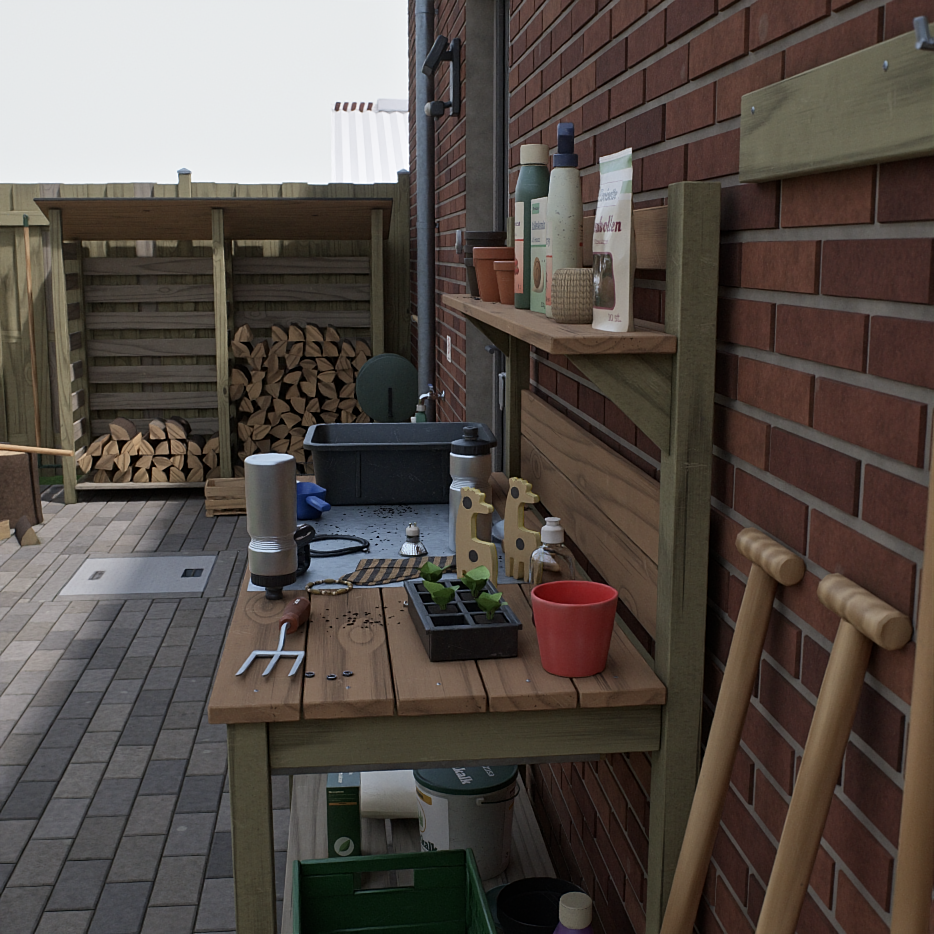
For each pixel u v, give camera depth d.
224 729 3.492
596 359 1.347
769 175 1.157
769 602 1.202
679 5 1.514
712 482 1.430
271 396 6.730
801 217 1.136
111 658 4.101
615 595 1.427
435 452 2.371
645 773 1.775
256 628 1.610
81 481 6.762
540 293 1.829
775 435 1.215
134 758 3.286
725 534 1.381
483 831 2.183
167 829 2.882
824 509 1.106
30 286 6.849
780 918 1.018
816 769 0.999
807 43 1.107
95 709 3.645
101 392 7.133
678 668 1.402
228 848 2.788
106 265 6.950
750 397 1.289
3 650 4.186
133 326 7.028
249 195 7.012
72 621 4.513
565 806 2.441
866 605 0.962
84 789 3.090
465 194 4.117
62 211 6.420
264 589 1.796
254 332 7.155
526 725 1.409
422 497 2.395
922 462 0.913
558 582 1.492
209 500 6.300
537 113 2.601
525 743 1.413
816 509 1.125
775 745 1.232
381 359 5.950
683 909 1.251
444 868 1.980
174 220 6.638
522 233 1.922
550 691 1.382
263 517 1.694
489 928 1.751
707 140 1.419
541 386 2.650
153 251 7.024
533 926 1.827
